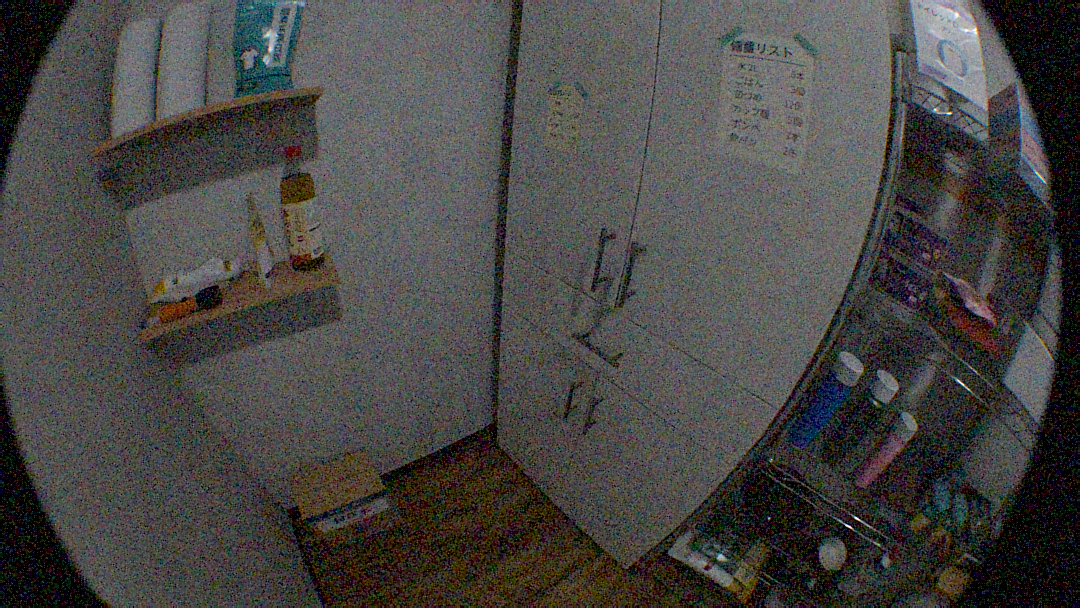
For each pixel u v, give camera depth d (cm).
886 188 25.8
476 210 97.9
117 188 28.5
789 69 30.5
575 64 60.1
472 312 113.9
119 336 27.3
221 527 38.2
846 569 35.7
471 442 145.9
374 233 80.3
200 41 26.8
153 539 14.2
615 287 68.7
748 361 48.2
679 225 53.7
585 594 83.4
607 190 63.9
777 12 27.6
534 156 77.6
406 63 65.5
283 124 53.9
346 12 50.0
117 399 21.7
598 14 51.4
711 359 54.1
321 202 67.9
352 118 64.0
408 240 87.7
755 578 66.2
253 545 47.5
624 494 80.9
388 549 92.3
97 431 13.2
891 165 24.1
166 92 25.8
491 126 88.4
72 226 13.7
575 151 67.3
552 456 105.9
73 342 12.7
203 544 27.4
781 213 39.0
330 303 79.3
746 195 42.8
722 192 45.9
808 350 39.1
